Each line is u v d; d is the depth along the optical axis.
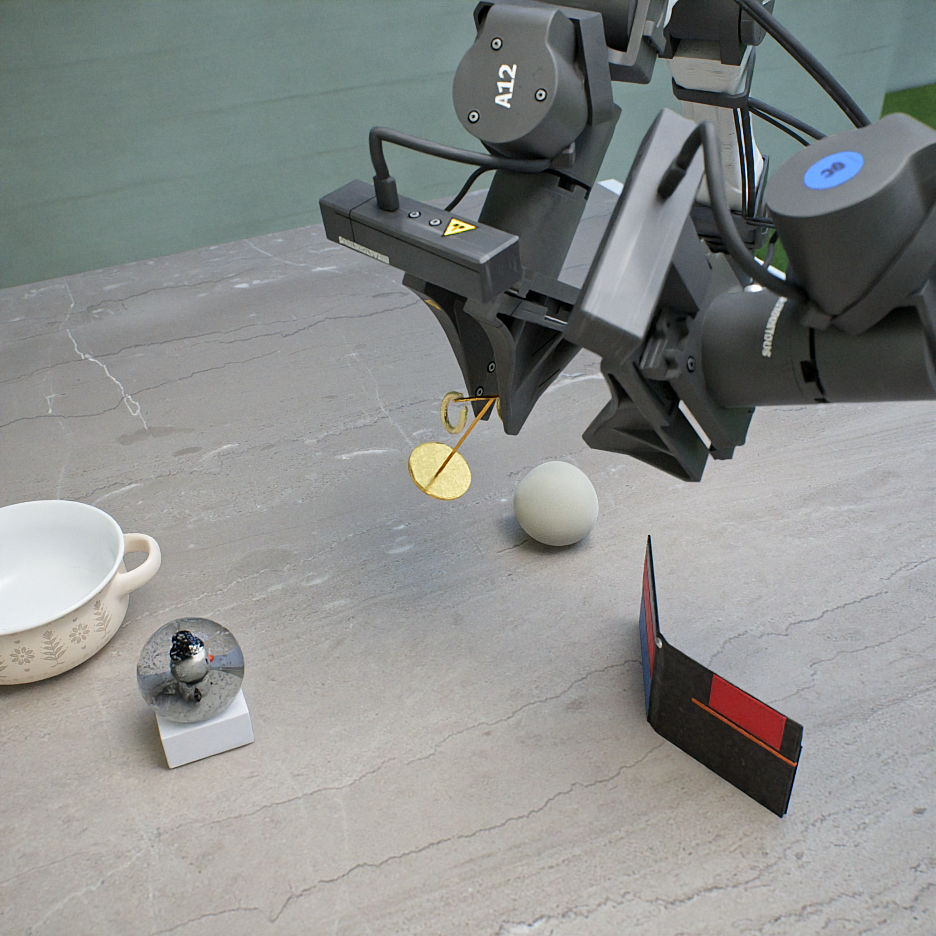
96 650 0.722
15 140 2.457
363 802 0.637
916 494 0.873
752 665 0.721
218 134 2.663
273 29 2.595
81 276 1.251
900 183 0.410
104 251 2.681
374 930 0.570
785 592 0.780
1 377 1.061
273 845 0.614
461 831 0.619
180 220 2.730
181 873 0.601
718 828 0.617
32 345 1.114
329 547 0.833
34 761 0.668
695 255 0.489
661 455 0.583
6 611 0.768
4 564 0.785
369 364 1.068
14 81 2.395
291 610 0.775
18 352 1.103
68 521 0.778
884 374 0.462
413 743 0.673
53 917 0.581
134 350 1.101
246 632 0.758
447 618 0.765
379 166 0.548
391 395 1.018
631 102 3.183
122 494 0.896
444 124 2.935
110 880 0.598
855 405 0.986
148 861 0.608
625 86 3.144
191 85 2.573
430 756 0.664
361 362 1.071
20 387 1.044
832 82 0.639
